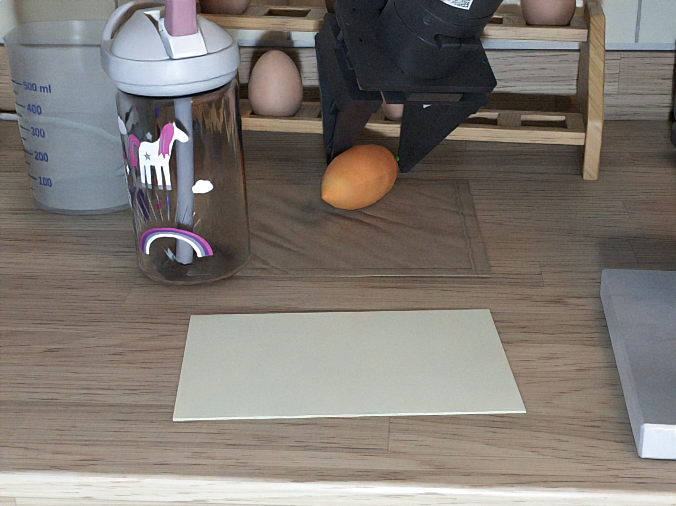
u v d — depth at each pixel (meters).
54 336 0.689
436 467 0.560
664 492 0.541
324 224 0.850
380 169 0.857
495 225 0.849
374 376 0.640
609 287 0.703
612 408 0.610
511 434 0.587
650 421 0.562
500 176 0.949
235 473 0.556
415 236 0.827
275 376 0.641
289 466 0.561
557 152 1.005
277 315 0.711
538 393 0.625
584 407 0.611
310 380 0.636
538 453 0.571
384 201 0.893
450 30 0.785
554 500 0.543
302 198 0.901
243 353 0.666
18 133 1.063
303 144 1.030
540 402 0.616
